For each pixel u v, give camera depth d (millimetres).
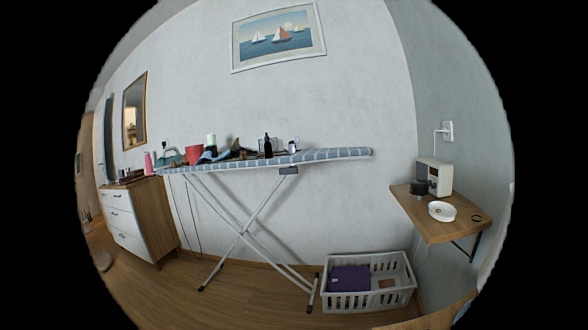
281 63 1075
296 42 1016
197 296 1052
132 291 872
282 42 1033
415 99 924
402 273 1007
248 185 1291
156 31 1203
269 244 1357
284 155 846
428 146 849
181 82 1248
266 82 1120
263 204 1019
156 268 1304
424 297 719
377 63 953
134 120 1442
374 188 1116
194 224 1398
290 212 1266
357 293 816
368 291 810
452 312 218
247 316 915
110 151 1704
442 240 352
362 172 1113
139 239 1154
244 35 1066
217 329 778
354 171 1123
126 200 1092
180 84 1253
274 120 1161
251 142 1223
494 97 223
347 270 1090
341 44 971
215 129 1260
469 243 431
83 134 1891
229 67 1146
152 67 1289
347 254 1245
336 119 1083
